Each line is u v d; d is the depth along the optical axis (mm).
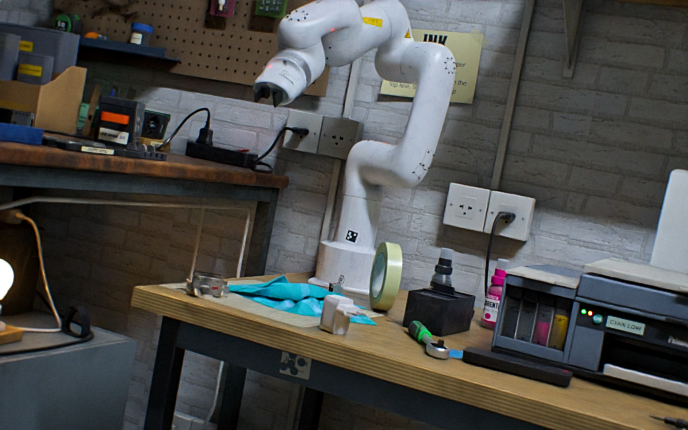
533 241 1802
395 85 1920
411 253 1905
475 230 1821
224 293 1426
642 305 1269
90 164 1423
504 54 1835
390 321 1487
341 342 1252
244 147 2075
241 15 2061
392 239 1923
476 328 1576
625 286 1279
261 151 2057
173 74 2158
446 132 1881
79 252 2258
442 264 1600
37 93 1922
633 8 1736
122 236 2207
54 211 2294
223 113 2100
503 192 1829
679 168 1696
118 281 2208
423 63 1681
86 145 1417
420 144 1669
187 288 1405
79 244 2259
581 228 1765
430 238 1889
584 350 1300
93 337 1684
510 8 1833
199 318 1332
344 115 1964
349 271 1725
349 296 1669
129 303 2193
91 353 1614
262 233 1986
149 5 2164
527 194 1810
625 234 1732
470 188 1826
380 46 1760
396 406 1244
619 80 1743
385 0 1716
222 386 2083
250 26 2051
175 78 2156
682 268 1520
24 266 1732
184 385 2124
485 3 1854
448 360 1264
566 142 1781
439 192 1884
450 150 1876
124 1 2194
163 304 1358
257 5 2019
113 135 1651
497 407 1150
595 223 1755
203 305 1335
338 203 1976
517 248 1815
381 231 1934
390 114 1932
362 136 1957
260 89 1522
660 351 1416
